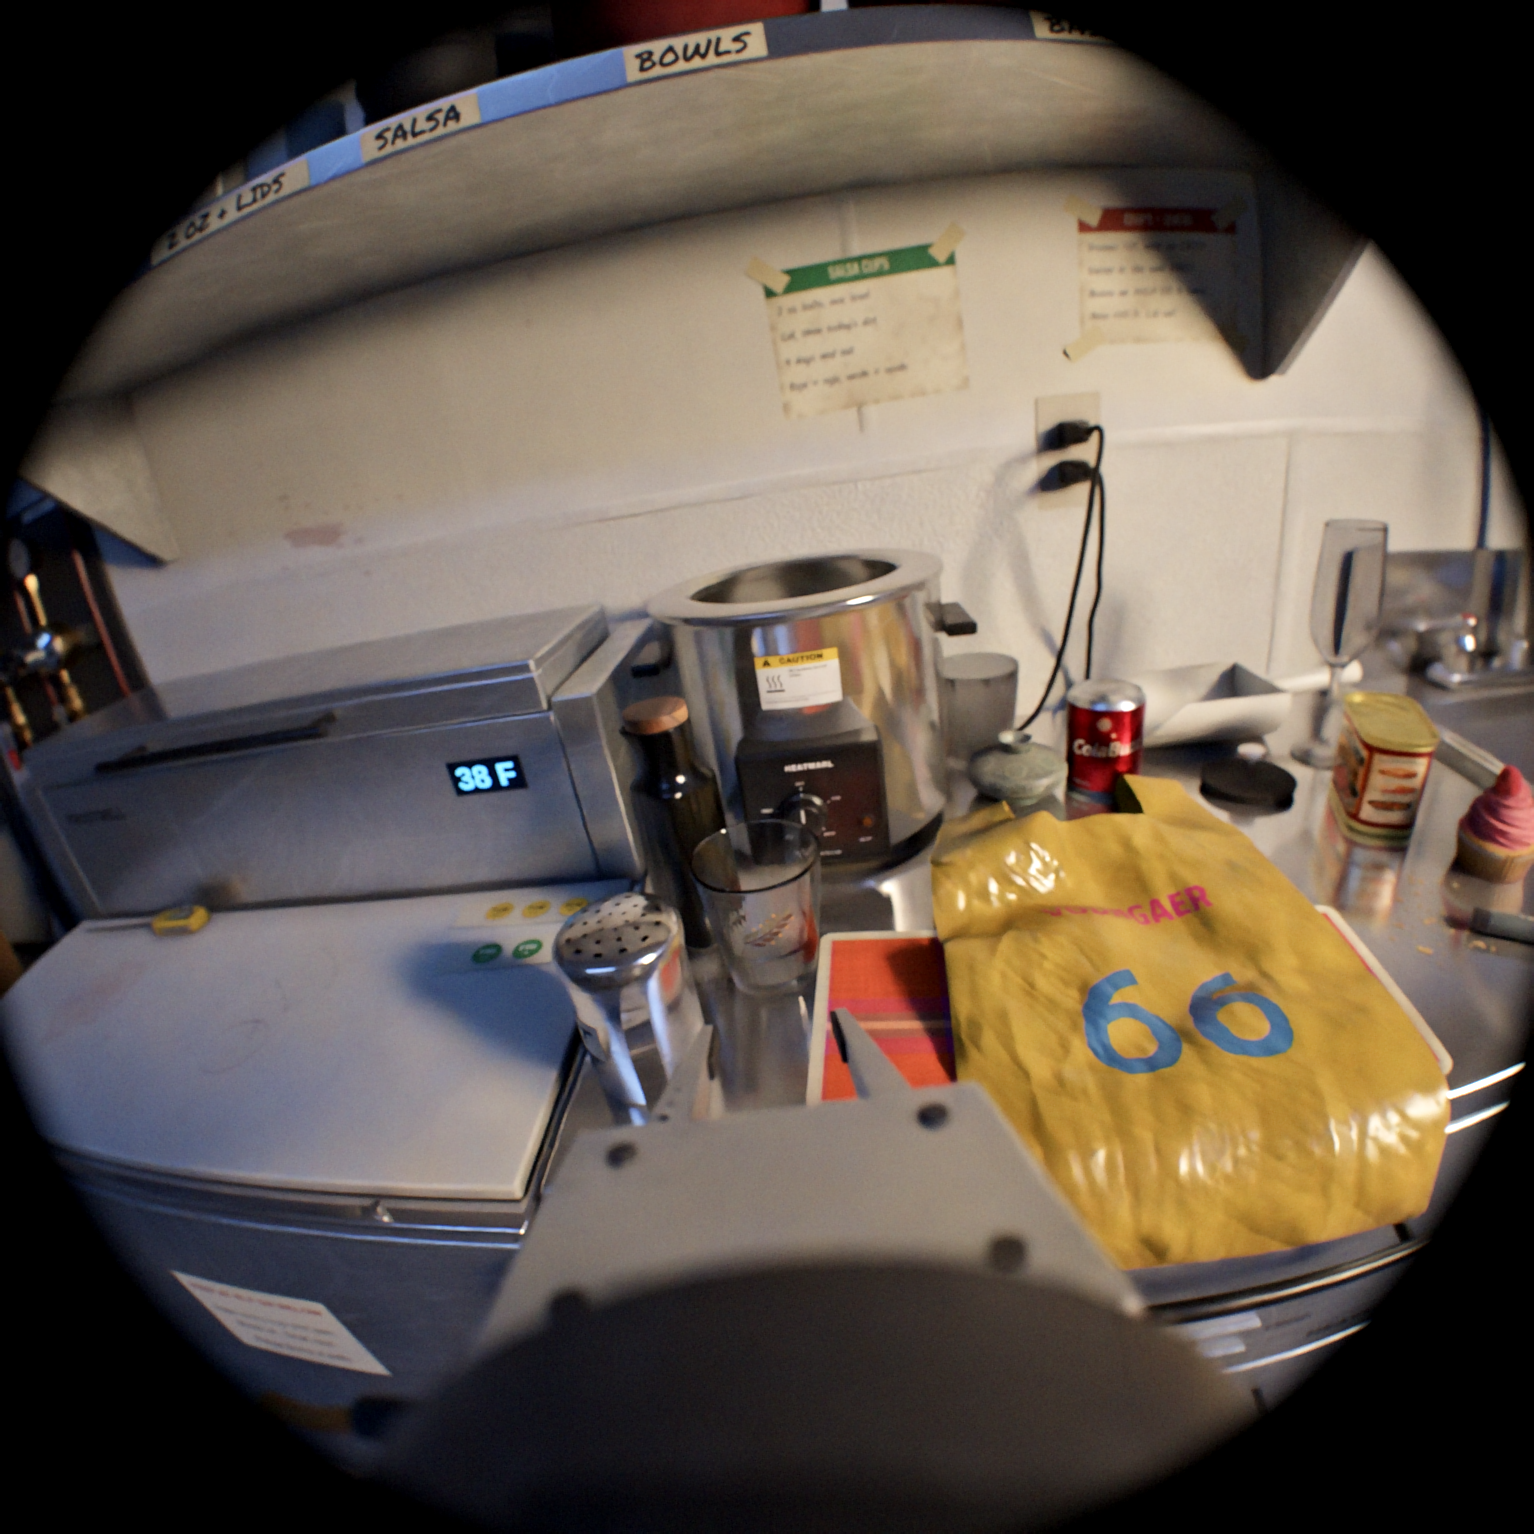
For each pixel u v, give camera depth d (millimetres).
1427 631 682
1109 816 525
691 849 479
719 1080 403
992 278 642
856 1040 214
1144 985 400
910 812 573
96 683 869
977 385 687
